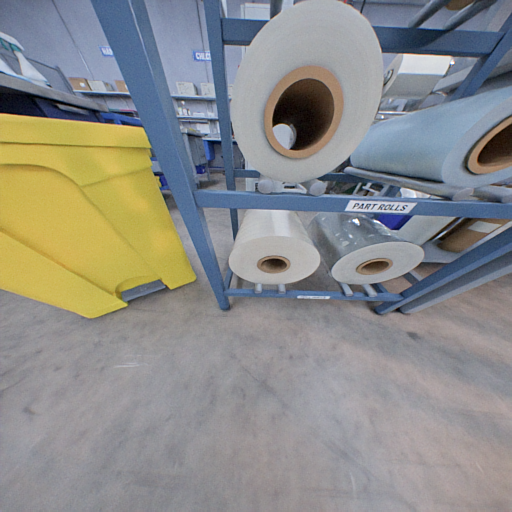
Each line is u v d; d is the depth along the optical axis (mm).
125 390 410
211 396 406
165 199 1957
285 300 680
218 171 4459
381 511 283
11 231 323
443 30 330
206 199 250
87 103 897
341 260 440
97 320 572
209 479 304
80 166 298
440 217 668
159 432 352
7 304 615
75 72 3064
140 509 276
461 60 461
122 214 395
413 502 291
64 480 297
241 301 667
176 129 189
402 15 2525
